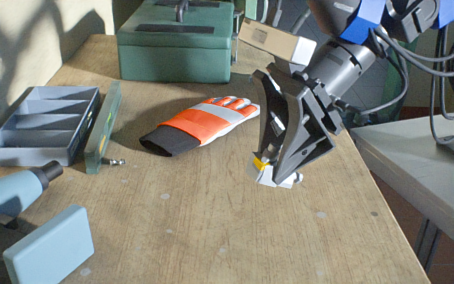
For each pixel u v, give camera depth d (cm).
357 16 45.7
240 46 133.3
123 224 60.8
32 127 83.0
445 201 72.1
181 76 105.1
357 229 61.7
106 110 82.1
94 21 144.9
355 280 53.4
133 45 101.9
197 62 103.4
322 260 56.2
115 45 129.7
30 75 94.6
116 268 53.7
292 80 46.4
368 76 365.5
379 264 55.9
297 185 70.5
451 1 51.5
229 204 65.5
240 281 52.6
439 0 49.8
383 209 65.9
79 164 73.5
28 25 93.1
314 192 69.0
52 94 93.6
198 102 96.8
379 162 86.6
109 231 59.4
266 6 150.6
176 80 105.7
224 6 127.3
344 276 53.9
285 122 54.0
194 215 63.0
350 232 61.1
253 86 106.0
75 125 83.4
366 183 71.7
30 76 94.6
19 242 46.8
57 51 110.8
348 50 49.3
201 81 105.7
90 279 52.0
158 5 125.4
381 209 65.8
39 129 82.8
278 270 54.4
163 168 73.4
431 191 74.6
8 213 57.8
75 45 125.2
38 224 60.1
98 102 92.8
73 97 94.3
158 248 56.9
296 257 56.5
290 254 56.9
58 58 111.6
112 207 63.9
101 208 63.6
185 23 109.5
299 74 46.5
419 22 49.1
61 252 50.2
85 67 113.0
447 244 189.8
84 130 81.3
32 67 95.6
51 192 66.5
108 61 117.5
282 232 60.5
